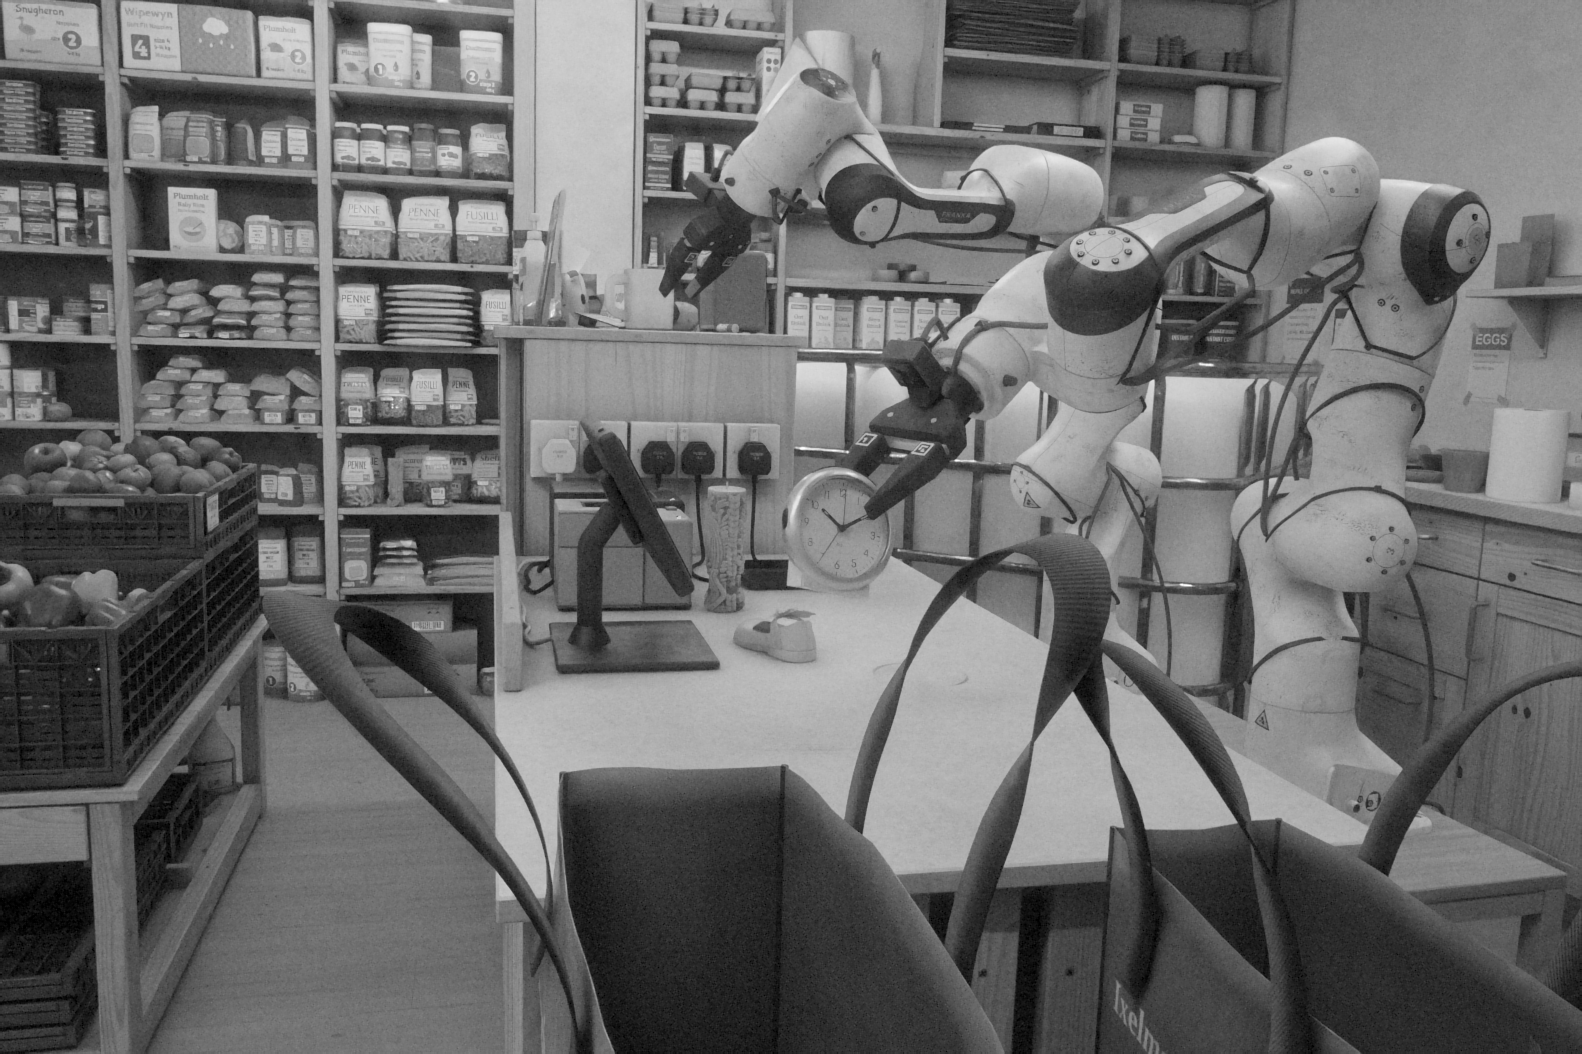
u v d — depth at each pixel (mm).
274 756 3608
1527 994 639
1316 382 3177
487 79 3973
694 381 2027
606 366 1993
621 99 4072
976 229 1616
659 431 1990
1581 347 3341
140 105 3962
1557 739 2737
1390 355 1359
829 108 1500
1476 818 2961
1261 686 1440
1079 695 706
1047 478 1828
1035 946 925
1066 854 891
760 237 4259
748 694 1265
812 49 4187
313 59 3868
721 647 1453
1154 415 2541
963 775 1047
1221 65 4522
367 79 3993
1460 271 1278
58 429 4046
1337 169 1244
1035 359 1205
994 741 1140
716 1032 774
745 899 769
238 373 4140
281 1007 2286
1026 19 4317
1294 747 1413
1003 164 1638
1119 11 4385
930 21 4333
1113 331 1119
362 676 4182
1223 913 834
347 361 4209
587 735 1120
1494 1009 663
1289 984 588
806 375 3033
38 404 3853
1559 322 3410
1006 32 4300
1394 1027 749
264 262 3932
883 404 2892
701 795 749
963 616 1661
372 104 4095
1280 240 1209
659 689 1272
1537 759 2789
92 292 3829
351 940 2543
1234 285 4680
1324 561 1335
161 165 3799
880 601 1740
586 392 1992
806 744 1114
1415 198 1279
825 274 4531
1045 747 1128
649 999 758
